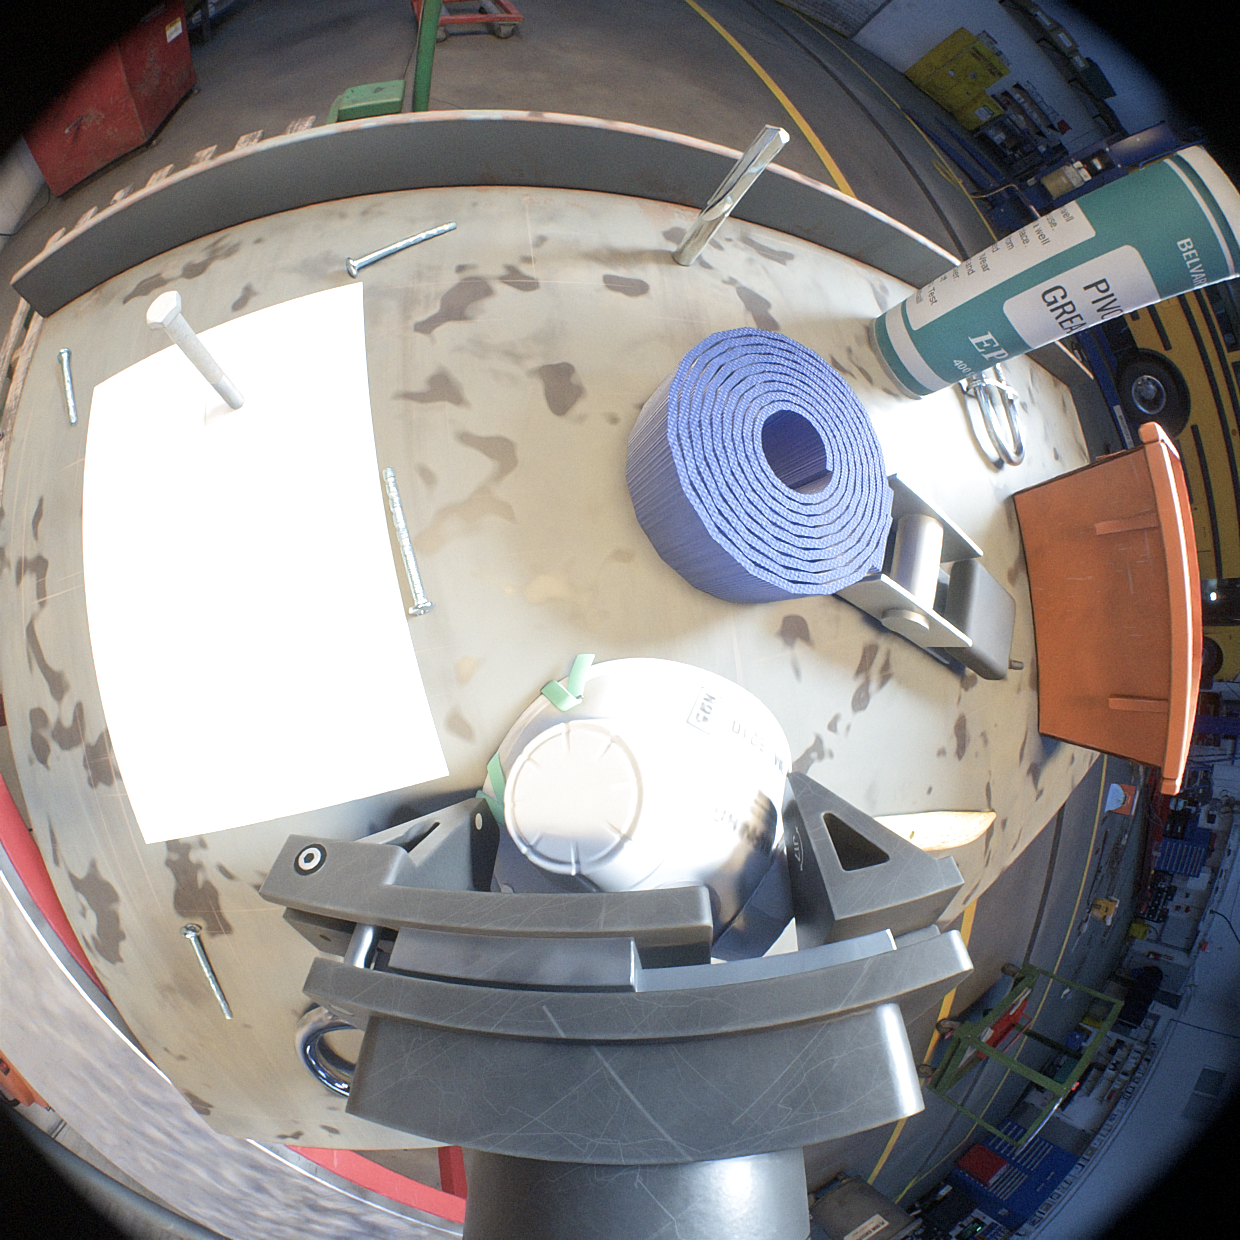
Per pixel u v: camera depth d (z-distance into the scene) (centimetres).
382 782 13.0
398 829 10.1
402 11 64.3
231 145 56.1
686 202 16.6
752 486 13.0
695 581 15.8
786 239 18.9
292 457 12.2
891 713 19.6
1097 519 18.4
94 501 9.4
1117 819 246.8
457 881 9.7
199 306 10.4
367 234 12.5
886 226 17.0
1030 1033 130.2
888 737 19.6
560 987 5.6
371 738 13.0
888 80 206.9
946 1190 225.5
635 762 10.2
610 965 5.8
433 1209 15.7
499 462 14.4
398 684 13.3
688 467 12.4
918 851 8.5
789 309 18.5
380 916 6.4
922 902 7.6
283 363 11.9
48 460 8.1
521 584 14.6
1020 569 24.7
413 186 12.8
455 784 13.8
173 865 10.3
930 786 20.8
